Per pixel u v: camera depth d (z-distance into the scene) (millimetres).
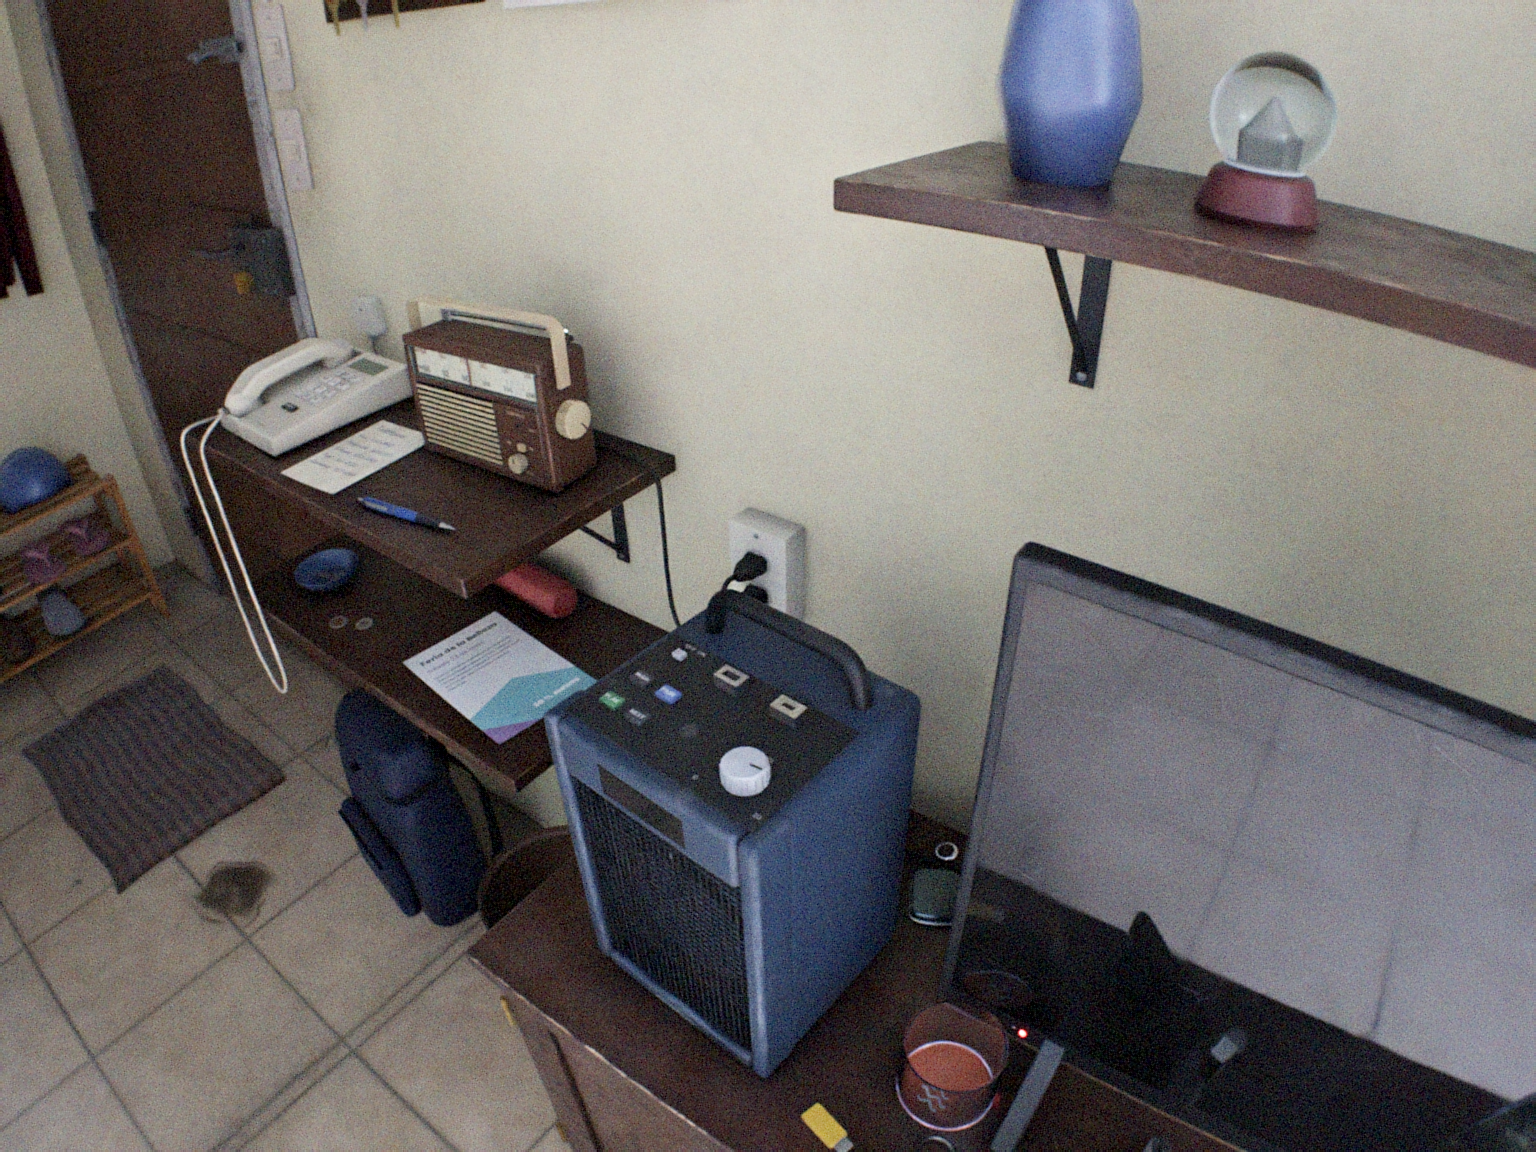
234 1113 1209
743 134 757
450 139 968
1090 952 603
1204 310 610
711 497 1001
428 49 919
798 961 670
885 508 869
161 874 1574
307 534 1737
